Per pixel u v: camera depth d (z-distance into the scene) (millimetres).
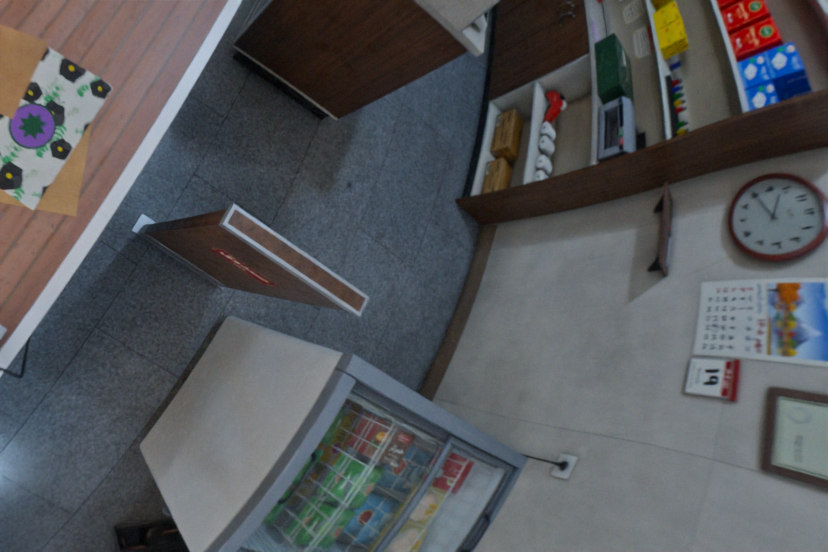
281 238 842
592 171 906
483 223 1683
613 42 905
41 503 1397
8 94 933
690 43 486
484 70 1971
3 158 897
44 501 1400
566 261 1019
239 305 1636
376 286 1646
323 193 1766
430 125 1864
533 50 1531
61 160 898
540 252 1208
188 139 1825
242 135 1833
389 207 1747
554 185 1131
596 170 884
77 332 1606
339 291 809
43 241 856
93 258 1687
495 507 599
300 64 1640
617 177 789
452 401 1247
